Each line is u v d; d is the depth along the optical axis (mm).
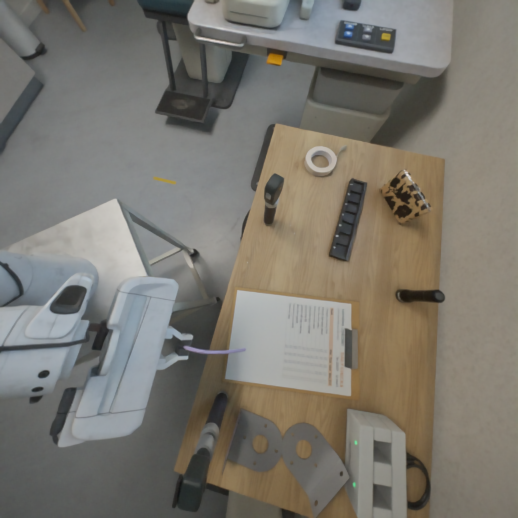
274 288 508
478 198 481
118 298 238
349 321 483
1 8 1455
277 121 1537
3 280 332
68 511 979
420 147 751
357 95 761
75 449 1039
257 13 586
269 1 561
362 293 504
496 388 359
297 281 512
